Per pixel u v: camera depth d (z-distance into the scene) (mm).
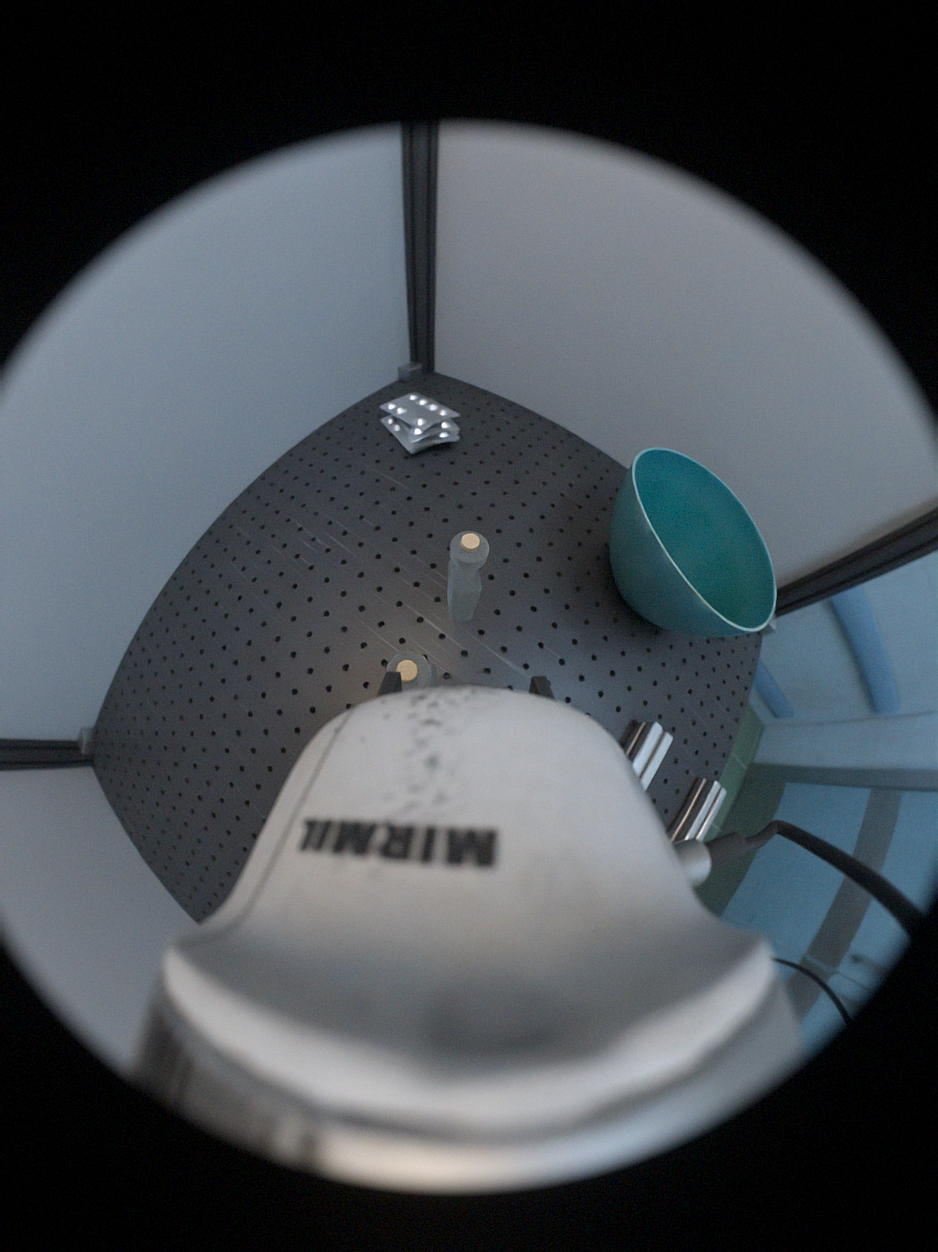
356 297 173
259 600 265
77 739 186
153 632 251
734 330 81
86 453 84
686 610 173
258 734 240
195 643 252
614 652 271
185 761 227
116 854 156
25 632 89
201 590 264
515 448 319
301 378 232
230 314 102
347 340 226
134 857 179
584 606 278
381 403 331
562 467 316
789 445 127
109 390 67
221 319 100
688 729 259
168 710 235
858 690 502
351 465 305
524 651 267
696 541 252
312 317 166
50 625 119
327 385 269
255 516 285
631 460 311
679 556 274
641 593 209
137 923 113
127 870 155
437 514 291
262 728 241
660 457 198
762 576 183
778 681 943
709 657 277
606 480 317
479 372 321
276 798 229
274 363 188
